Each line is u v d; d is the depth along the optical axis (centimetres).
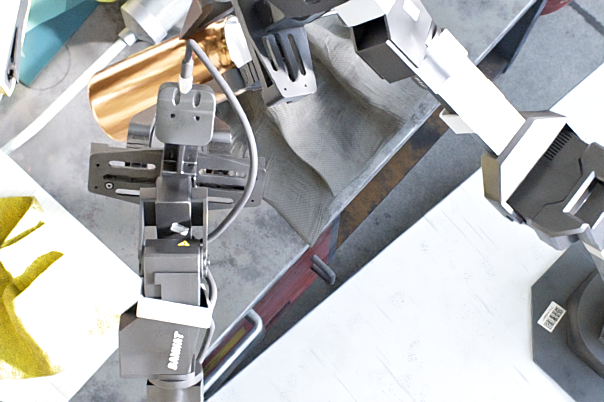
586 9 269.9
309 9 132.5
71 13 177.0
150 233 173.8
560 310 182.4
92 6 177.1
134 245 173.6
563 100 186.9
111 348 171.8
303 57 139.6
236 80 139.5
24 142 175.2
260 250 173.5
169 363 131.0
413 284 183.8
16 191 174.3
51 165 174.9
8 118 175.6
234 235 173.7
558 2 258.9
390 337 182.9
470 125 140.5
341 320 183.2
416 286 183.7
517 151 143.2
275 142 175.0
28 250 170.8
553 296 182.7
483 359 182.5
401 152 257.8
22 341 171.0
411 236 184.6
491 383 182.1
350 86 173.3
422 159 266.2
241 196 129.1
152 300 128.6
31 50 176.4
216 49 145.0
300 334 183.0
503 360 182.5
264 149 174.9
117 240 173.6
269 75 136.7
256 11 137.8
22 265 169.7
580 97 187.0
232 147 174.8
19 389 171.1
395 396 181.9
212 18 144.8
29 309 166.8
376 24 133.4
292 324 262.3
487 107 140.9
